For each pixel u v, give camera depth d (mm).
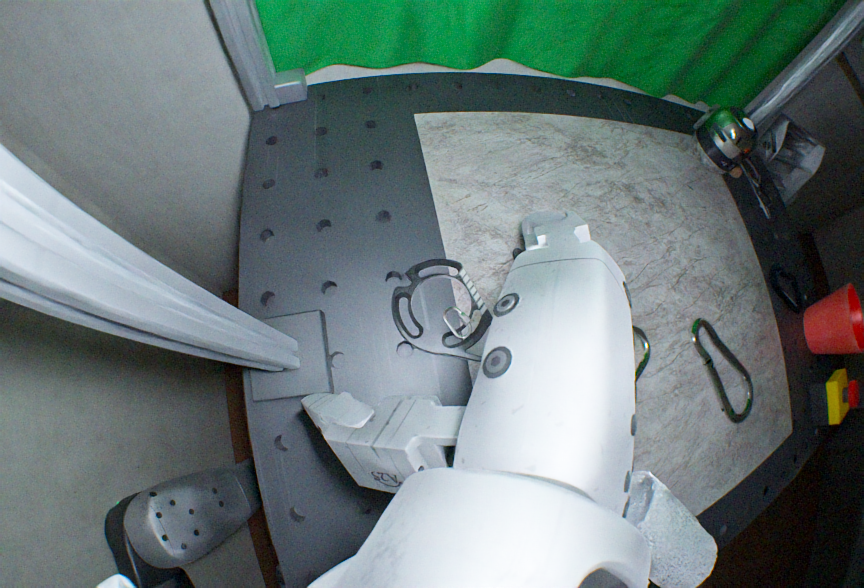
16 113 150
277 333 178
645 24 255
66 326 323
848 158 467
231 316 121
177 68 257
